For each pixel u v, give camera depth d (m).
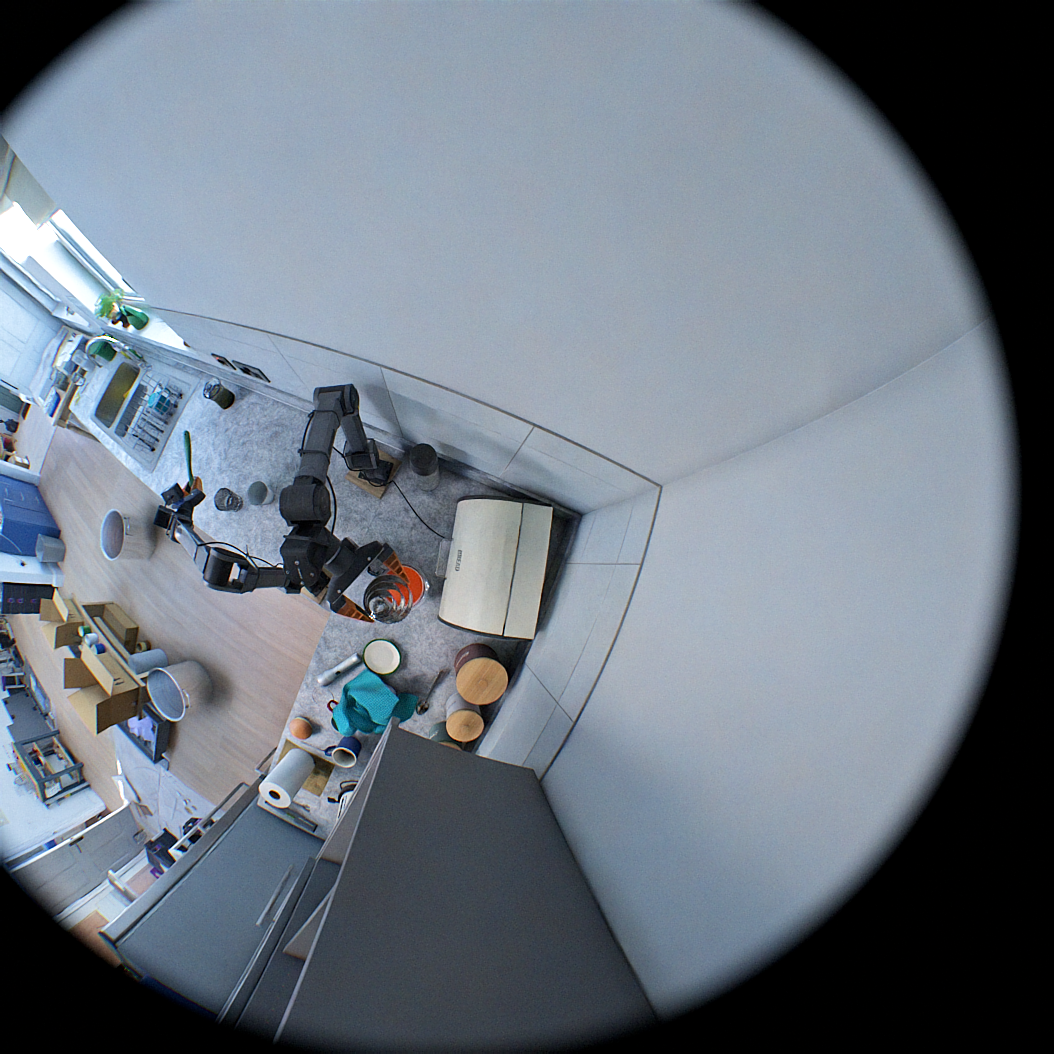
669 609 0.387
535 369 0.426
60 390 1.417
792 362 0.176
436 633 0.950
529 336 0.368
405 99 0.127
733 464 0.352
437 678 0.901
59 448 2.110
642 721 0.313
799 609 0.170
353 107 0.137
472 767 0.428
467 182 0.198
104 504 1.960
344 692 0.872
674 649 0.335
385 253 0.318
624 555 0.586
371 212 0.260
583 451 0.568
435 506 1.036
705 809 0.137
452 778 0.380
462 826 0.269
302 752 0.833
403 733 0.474
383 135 0.165
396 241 0.294
